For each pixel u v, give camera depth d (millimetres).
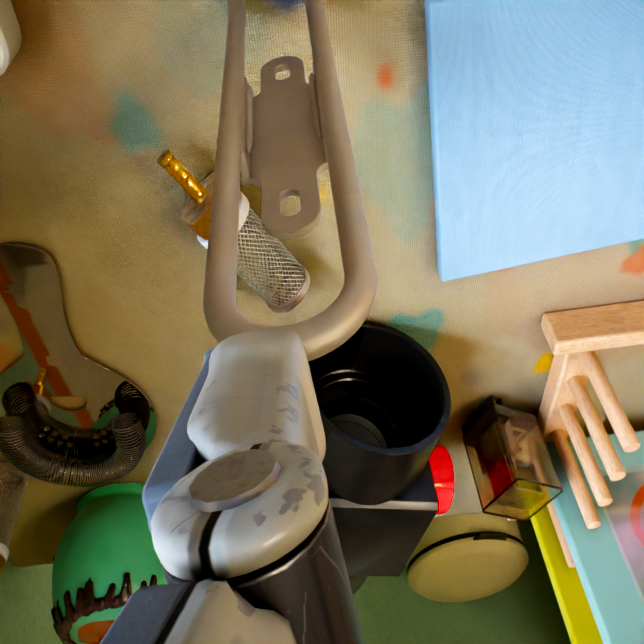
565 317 309
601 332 301
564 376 330
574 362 322
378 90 225
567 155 240
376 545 305
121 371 317
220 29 206
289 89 170
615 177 249
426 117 234
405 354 306
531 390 359
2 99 216
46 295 275
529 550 1613
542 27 205
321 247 273
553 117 228
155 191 246
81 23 201
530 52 210
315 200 133
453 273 277
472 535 1257
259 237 266
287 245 271
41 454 339
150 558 358
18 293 273
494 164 240
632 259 294
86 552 350
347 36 211
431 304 304
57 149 230
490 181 245
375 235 271
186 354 313
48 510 404
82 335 297
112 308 287
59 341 295
